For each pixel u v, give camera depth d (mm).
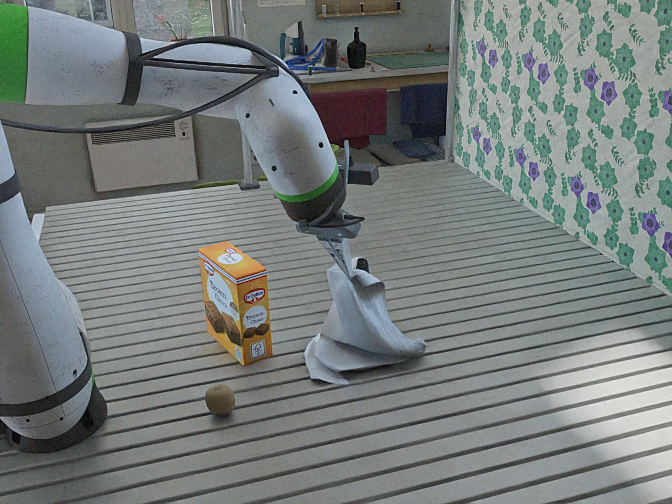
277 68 971
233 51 995
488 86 2041
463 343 1297
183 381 1207
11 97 882
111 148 4116
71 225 1886
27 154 4075
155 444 1058
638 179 1484
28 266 787
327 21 4308
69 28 880
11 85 862
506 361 1239
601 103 1565
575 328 1336
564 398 1137
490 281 1526
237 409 1131
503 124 1989
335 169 1003
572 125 1679
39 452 1044
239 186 2134
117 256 1693
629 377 1186
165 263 1654
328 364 1208
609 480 966
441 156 4339
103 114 4118
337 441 1063
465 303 1436
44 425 842
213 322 1315
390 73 3880
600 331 1324
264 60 984
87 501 953
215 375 1221
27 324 791
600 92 1563
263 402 1153
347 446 1043
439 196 2024
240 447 1047
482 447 1038
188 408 1137
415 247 1699
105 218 1927
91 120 4110
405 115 3913
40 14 871
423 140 4676
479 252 1663
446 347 1285
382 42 4468
